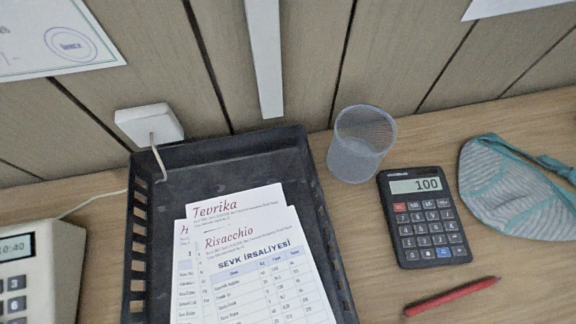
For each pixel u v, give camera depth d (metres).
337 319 0.349
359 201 0.421
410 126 0.477
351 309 0.307
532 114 0.481
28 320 0.322
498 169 0.408
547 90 0.503
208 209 0.415
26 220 0.423
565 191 0.415
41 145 0.376
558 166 0.423
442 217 0.389
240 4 0.255
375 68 0.367
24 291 0.327
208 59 0.311
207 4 0.249
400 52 0.349
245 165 0.448
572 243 0.386
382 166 0.445
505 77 0.447
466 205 0.407
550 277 0.368
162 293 0.366
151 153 0.398
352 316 0.308
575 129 0.465
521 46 0.386
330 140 0.469
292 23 0.283
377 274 0.375
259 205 0.416
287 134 0.423
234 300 0.359
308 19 0.282
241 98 0.370
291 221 0.404
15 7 0.222
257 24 0.258
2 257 0.332
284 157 0.453
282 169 0.443
